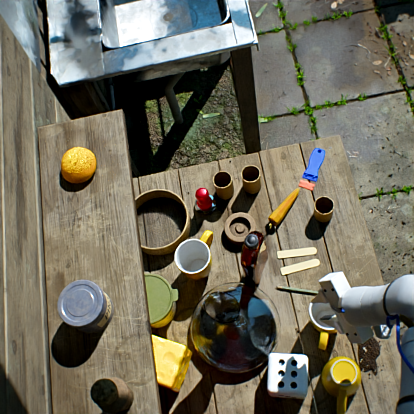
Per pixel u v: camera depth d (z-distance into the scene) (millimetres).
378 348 1377
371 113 2520
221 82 2650
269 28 2764
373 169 2420
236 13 1715
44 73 1713
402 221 2316
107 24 1860
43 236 1153
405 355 888
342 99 2559
